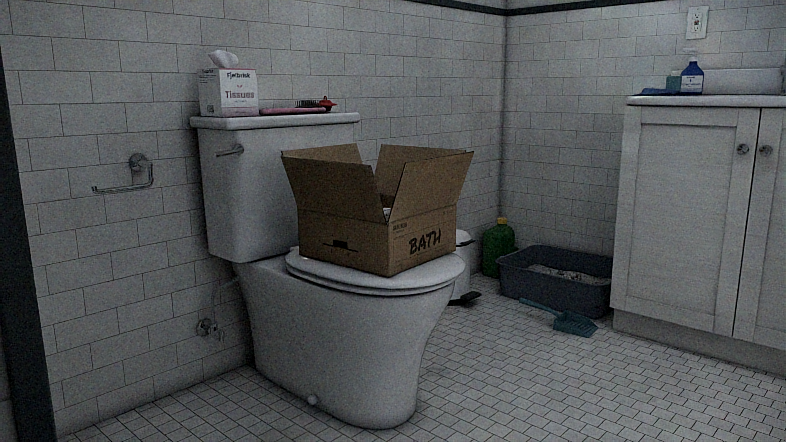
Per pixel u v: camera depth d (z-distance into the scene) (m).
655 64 2.272
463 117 2.546
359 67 2.056
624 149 1.950
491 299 2.444
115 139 1.480
